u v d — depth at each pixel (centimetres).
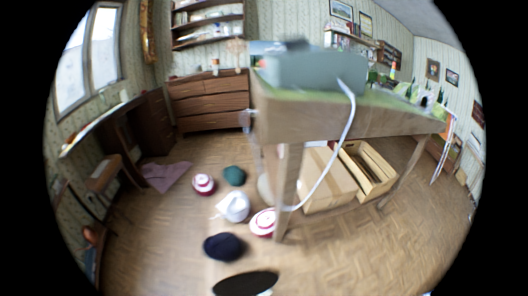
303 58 15.4
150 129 113.3
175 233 65.1
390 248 45.1
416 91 30.6
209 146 149.4
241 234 70.6
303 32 138.0
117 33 47.3
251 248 63.3
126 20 45.6
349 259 50.1
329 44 135.4
